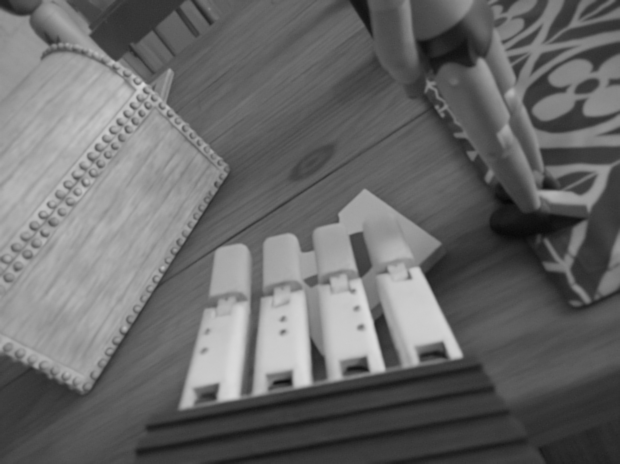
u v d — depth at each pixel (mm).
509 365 153
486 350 161
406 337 126
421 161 247
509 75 148
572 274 157
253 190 346
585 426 154
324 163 307
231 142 437
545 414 147
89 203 315
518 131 161
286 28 567
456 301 180
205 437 92
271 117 415
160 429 100
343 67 387
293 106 400
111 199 325
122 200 331
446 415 84
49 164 302
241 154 404
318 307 214
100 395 298
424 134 260
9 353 277
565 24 242
